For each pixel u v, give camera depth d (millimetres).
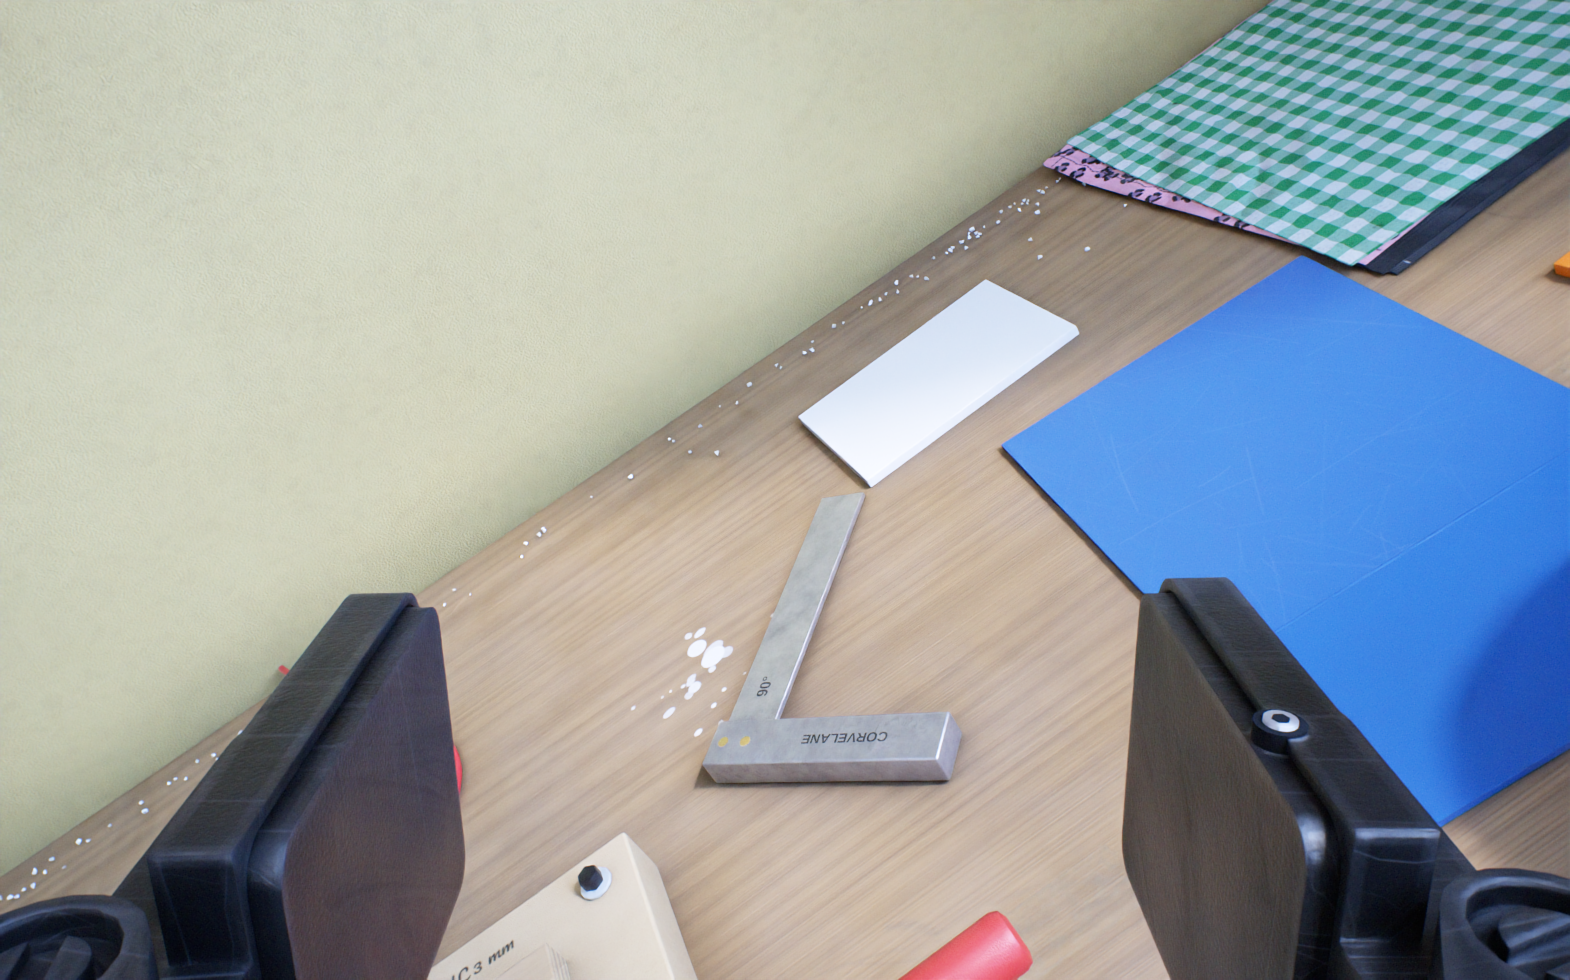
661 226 667
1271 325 509
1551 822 324
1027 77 703
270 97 578
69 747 680
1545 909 74
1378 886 77
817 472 591
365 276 626
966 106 698
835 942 397
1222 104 651
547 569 642
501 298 654
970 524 512
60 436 611
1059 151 693
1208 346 518
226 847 77
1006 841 394
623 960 401
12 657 649
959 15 674
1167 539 451
